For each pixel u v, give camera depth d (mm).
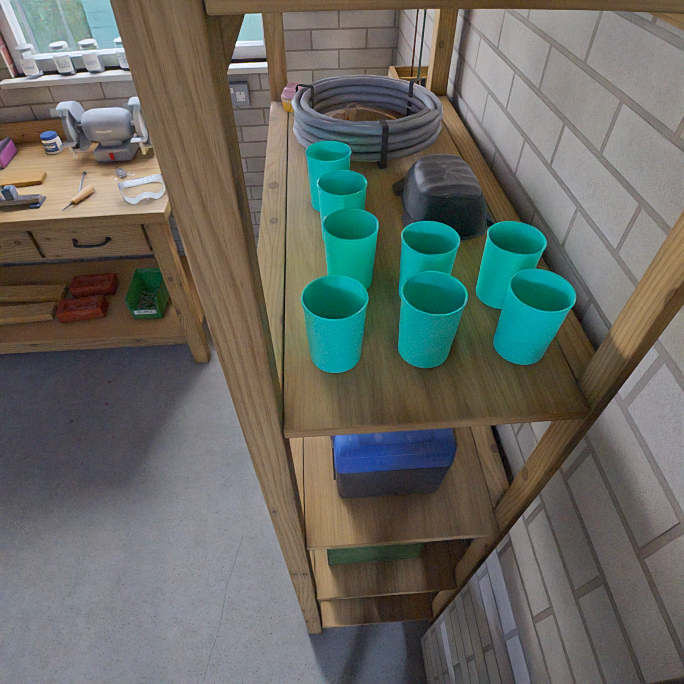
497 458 932
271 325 620
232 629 1515
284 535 765
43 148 1941
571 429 573
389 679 1417
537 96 732
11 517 1767
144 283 2317
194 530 1738
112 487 1854
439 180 739
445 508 864
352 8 220
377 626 1519
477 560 972
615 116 544
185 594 1588
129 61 231
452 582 1148
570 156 650
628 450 410
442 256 565
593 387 520
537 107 735
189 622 1529
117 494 1834
